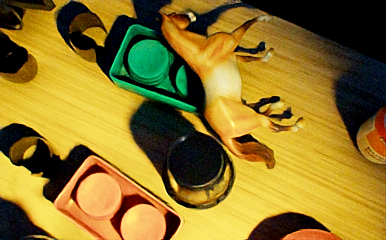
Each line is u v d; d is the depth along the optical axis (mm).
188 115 731
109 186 676
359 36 1380
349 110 722
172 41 658
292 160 709
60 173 719
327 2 1409
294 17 1402
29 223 705
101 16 774
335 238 633
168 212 695
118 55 712
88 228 684
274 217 691
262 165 709
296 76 737
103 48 725
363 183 697
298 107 726
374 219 684
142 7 775
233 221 692
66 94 747
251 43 753
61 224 702
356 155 706
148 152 721
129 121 733
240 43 753
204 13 768
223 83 640
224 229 690
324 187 698
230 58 658
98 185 677
